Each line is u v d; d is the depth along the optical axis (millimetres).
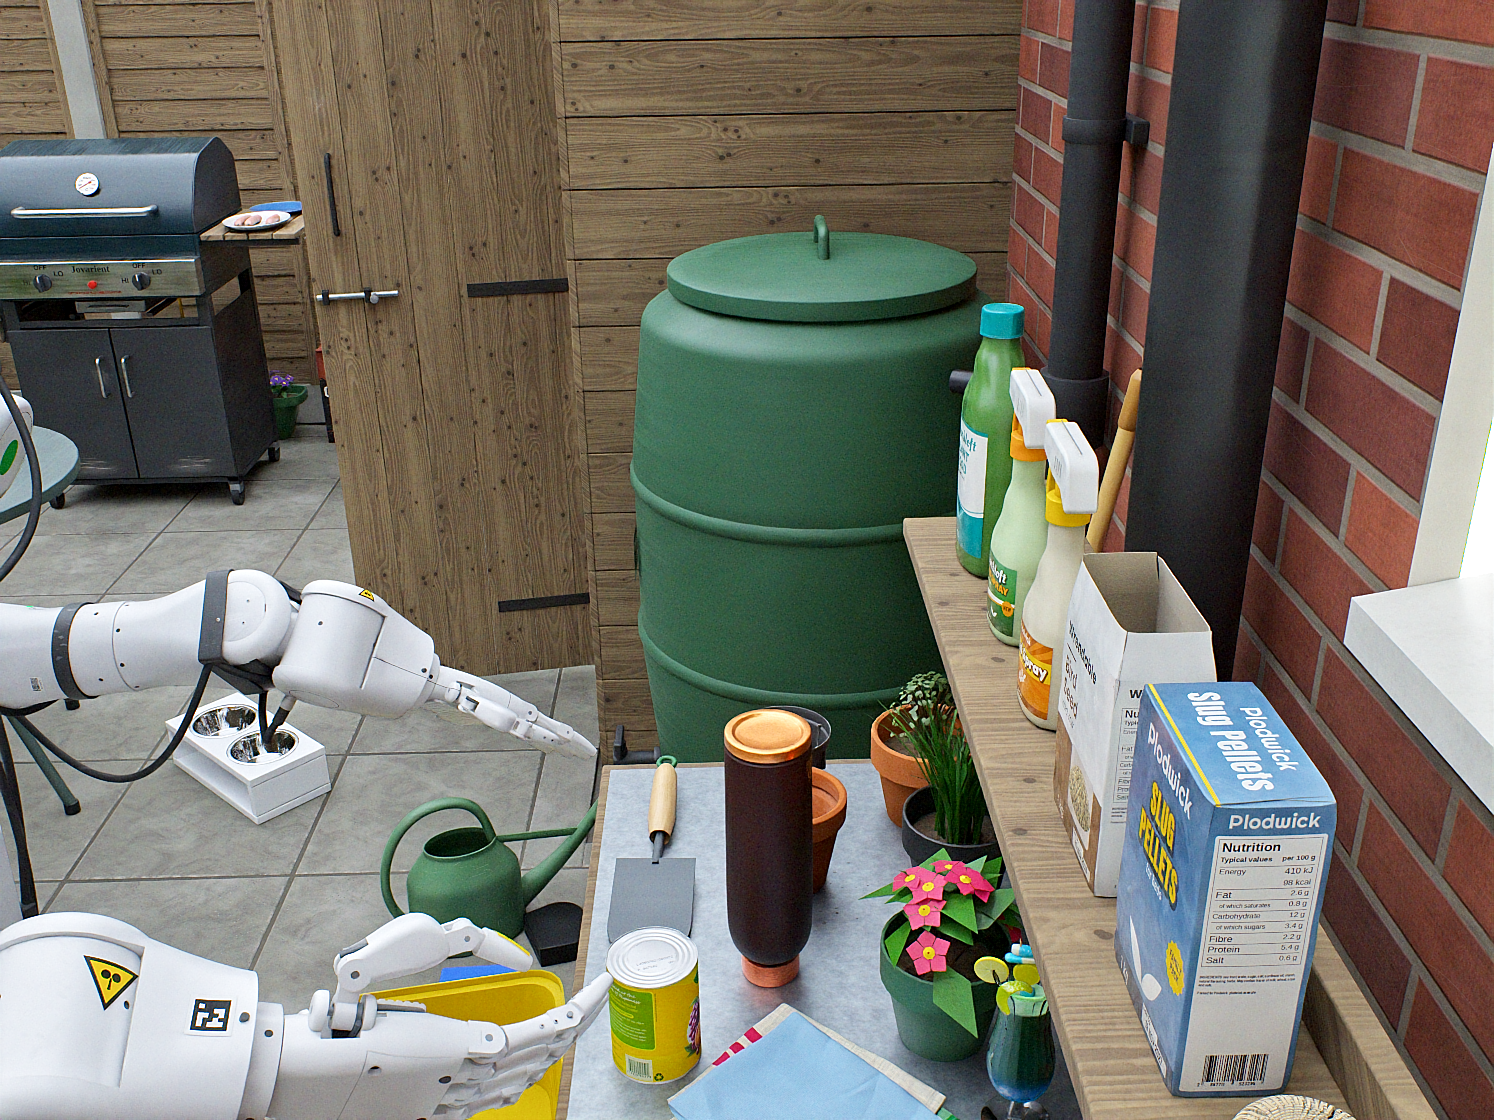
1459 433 962
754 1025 1201
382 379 3220
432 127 3024
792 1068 1163
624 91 2369
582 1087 1165
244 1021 619
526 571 3480
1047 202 2103
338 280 3113
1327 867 689
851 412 1894
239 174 5119
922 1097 1135
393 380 3226
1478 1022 925
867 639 2021
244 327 4758
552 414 3333
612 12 2317
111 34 4908
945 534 1448
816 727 1538
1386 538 1040
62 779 3054
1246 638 1328
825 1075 1155
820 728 1532
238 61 4955
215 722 3242
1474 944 928
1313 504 1168
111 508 4698
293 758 3043
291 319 5340
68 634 1198
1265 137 1069
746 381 1902
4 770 1071
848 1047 1179
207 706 3253
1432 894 982
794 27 2334
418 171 3055
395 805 3076
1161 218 1141
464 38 2966
